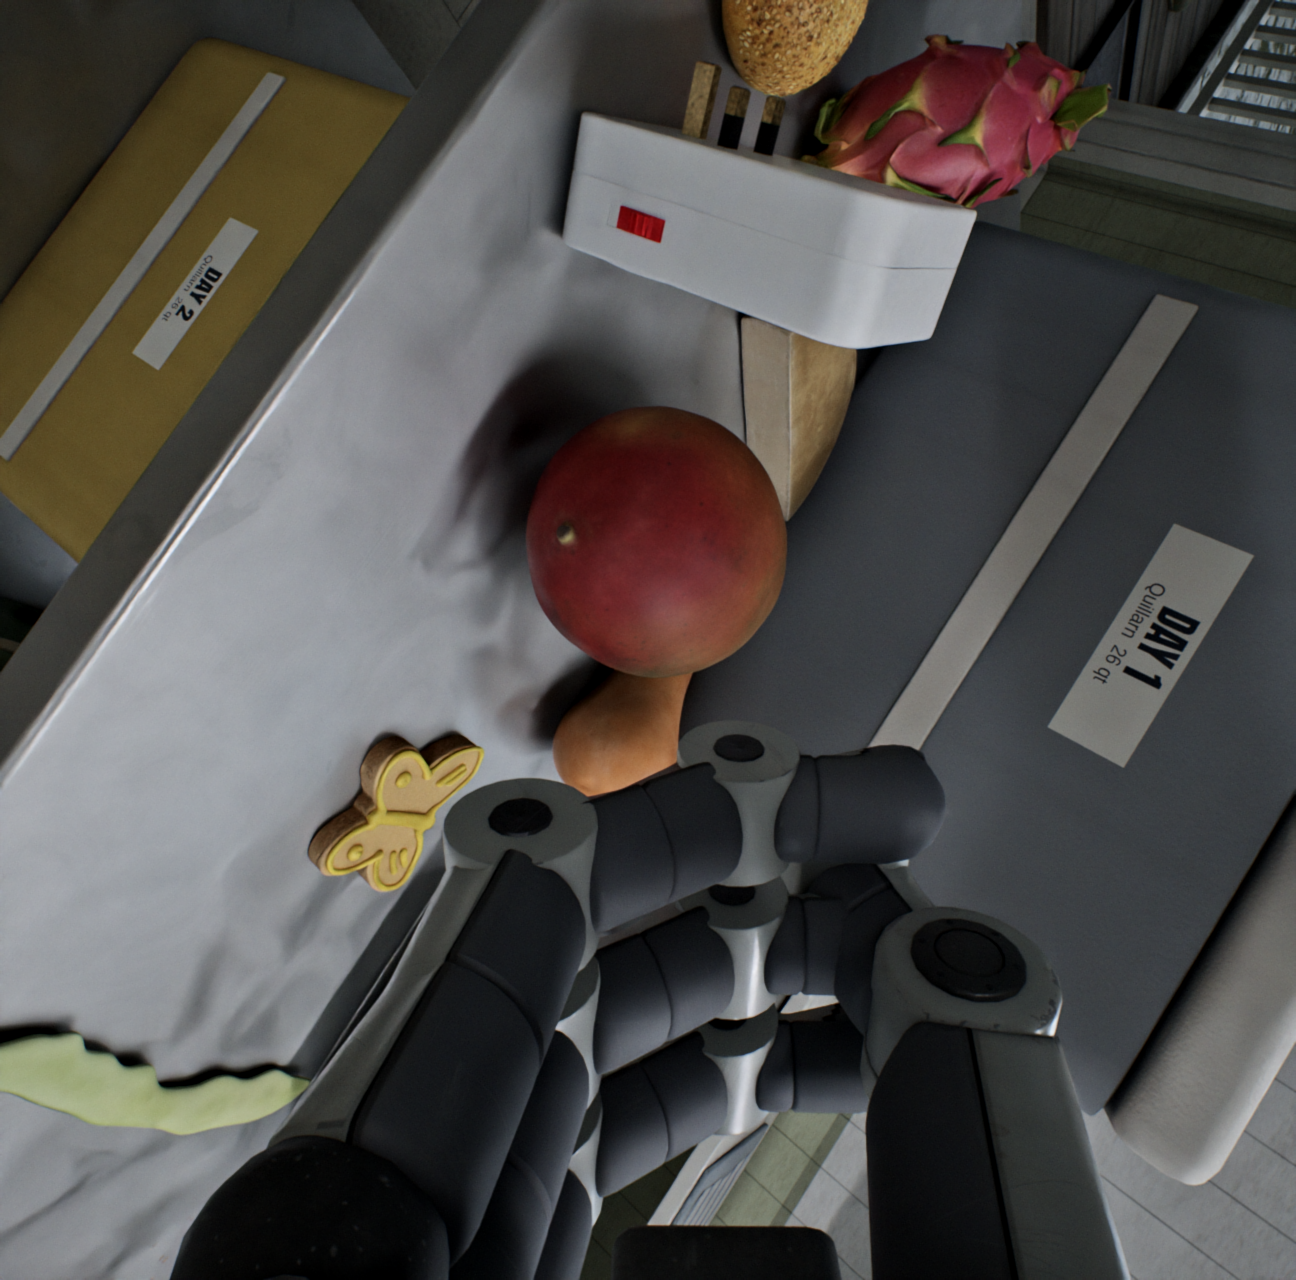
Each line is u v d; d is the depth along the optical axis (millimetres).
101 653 269
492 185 298
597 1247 2442
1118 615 486
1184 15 3534
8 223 777
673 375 428
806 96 405
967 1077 127
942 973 144
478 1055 101
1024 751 483
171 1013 368
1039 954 150
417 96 290
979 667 504
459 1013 104
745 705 546
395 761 383
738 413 491
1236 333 510
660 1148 165
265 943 394
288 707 338
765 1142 2375
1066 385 536
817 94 410
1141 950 437
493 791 145
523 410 360
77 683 268
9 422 735
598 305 364
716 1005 160
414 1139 90
